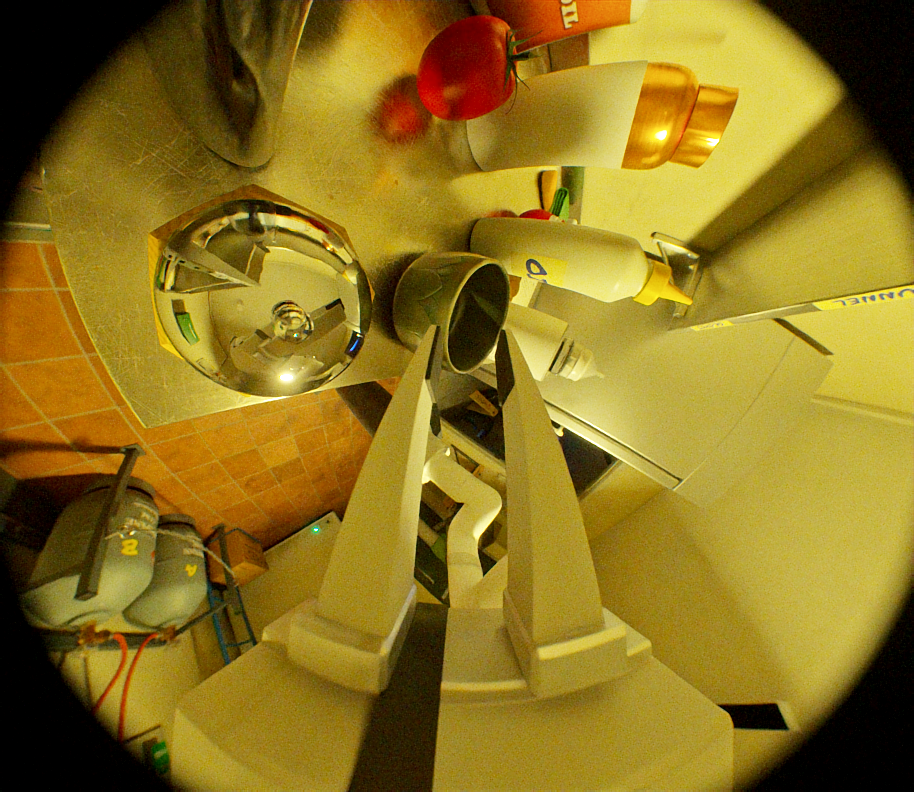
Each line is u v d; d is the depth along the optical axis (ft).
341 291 0.210
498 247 0.512
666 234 0.754
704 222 0.455
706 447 1.000
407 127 0.181
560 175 0.750
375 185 0.236
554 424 17.318
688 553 1.391
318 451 3.189
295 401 2.371
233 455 1.626
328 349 0.238
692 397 1.064
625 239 0.299
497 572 0.525
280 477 2.510
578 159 0.232
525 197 0.637
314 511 3.661
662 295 0.332
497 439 11.642
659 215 0.654
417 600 3.816
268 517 2.416
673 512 2.172
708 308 0.608
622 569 2.400
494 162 0.333
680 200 0.457
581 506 4.112
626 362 1.427
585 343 1.637
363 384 1.690
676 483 1.215
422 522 4.966
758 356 0.588
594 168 0.613
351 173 0.190
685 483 1.149
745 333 0.641
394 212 0.308
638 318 1.262
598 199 0.848
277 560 2.330
